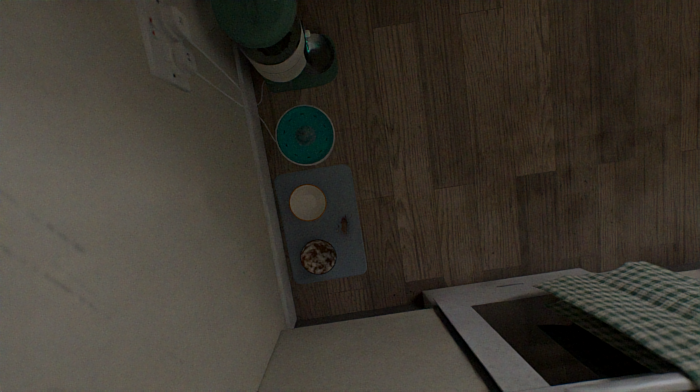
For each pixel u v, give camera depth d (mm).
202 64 528
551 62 818
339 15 797
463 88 826
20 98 208
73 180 240
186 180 414
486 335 578
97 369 235
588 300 540
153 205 335
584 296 561
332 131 752
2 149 192
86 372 226
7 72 202
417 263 897
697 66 822
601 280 617
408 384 504
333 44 801
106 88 291
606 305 512
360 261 892
